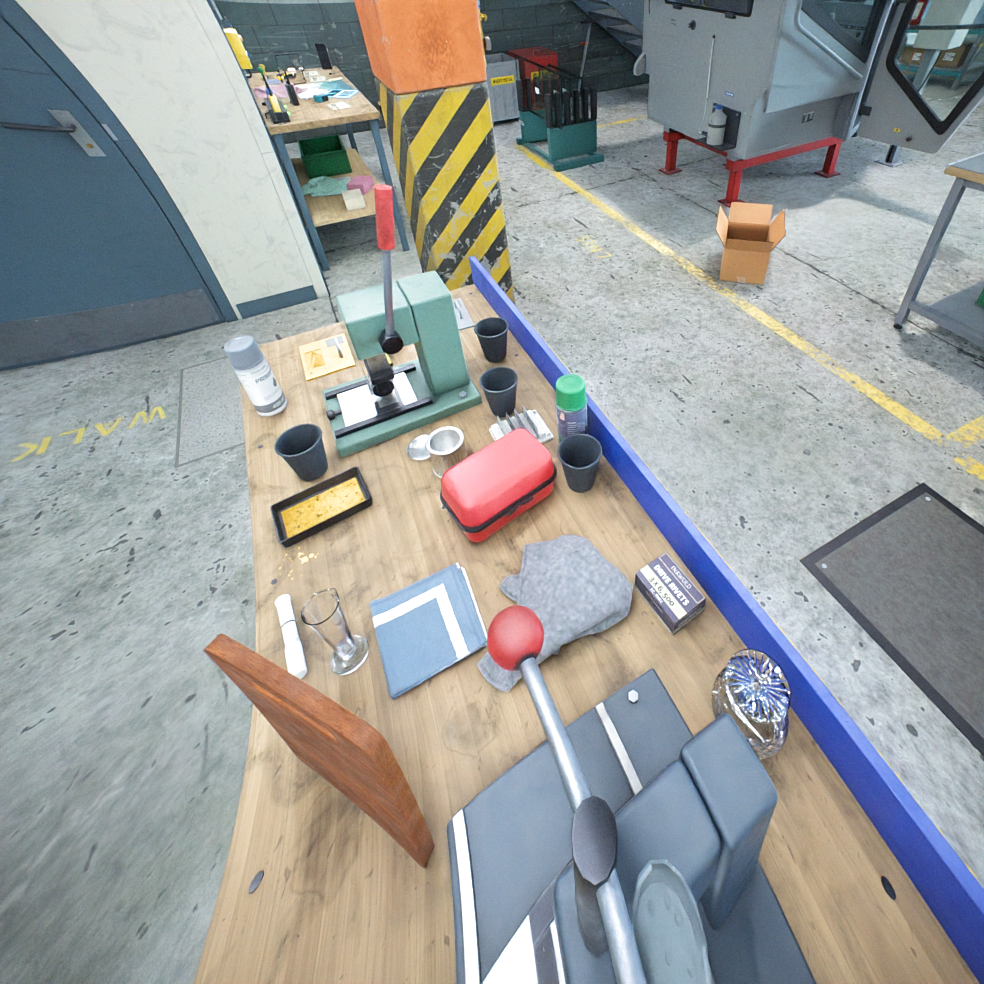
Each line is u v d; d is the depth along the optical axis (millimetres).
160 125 2566
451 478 1003
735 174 4101
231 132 2685
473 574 985
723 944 664
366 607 945
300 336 1563
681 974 433
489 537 1042
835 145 4487
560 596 905
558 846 700
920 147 3730
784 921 676
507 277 2939
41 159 2504
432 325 1194
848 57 3640
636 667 859
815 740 788
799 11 3172
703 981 425
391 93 2271
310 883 727
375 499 1118
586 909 434
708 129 4054
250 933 718
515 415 1252
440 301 1171
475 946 657
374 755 523
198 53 2501
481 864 695
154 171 2638
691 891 526
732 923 671
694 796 556
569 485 1109
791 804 746
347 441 1204
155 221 2738
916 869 705
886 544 1960
